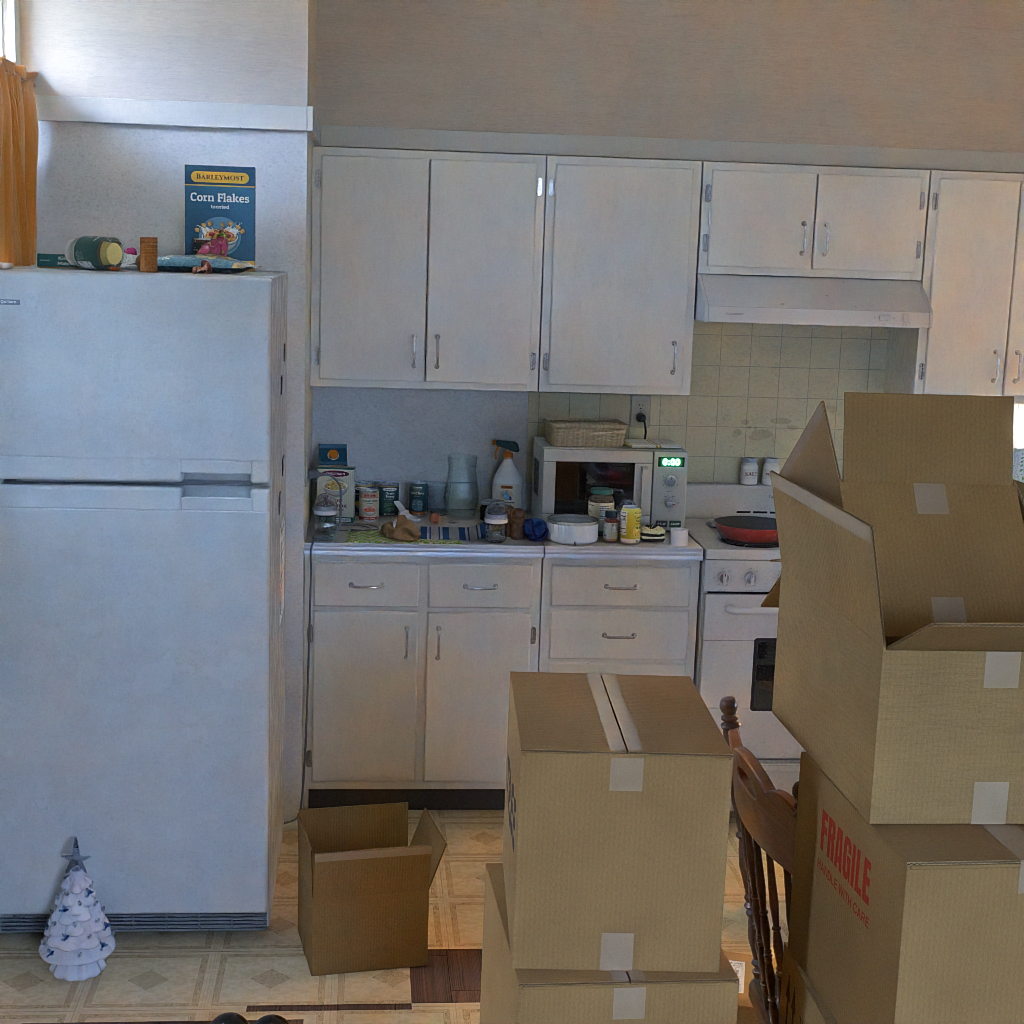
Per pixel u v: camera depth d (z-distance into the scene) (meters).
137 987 3.760
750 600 4.822
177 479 3.755
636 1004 2.233
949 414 2.251
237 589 3.815
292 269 4.487
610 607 4.859
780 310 4.895
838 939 2.166
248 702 3.869
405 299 4.905
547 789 2.207
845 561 2.113
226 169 4.245
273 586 3.987
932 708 2.021
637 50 5.145
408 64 5.088
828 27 5.187
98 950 3.776
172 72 4.360
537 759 2.198
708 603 4.812
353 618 4.779
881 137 5.269
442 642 4.818
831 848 2.199
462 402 5.304
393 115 5.112
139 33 4.334
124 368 3.695
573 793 2.209
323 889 3.808
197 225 4.261
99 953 3.773
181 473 3.756
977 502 2.243
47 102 4.328
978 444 2.256
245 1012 3.656
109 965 3.869
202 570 3.799
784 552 2.453
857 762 2.094
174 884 3.937
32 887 3.905
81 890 3.773
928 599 2.169
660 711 2.400
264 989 3.771
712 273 4.990
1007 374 5.125
